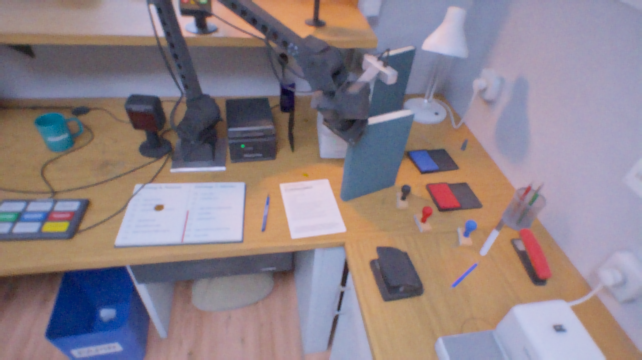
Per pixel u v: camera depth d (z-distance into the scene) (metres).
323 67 0.743
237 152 1.146
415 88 1.595
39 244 0.901
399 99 1.426
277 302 1.651
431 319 0.844
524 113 1.148
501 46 1.235
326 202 1.084
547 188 1.074
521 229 0.995
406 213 1.080
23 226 0.906
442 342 0.761
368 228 1.026
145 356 1.440
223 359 1.456
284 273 1.762
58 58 1.273
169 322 1.545
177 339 1.497
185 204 1.016
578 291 0.933
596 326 0.866
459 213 1.098
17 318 1.505
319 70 0.752
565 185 1.010
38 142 1.171
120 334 1.232
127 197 1.035
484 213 1.107
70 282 1.370
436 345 0.780
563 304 0.726
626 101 0.833
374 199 1.111
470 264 0.966
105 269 1.431
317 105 0.806
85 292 1.469
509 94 1.209
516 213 1.114
